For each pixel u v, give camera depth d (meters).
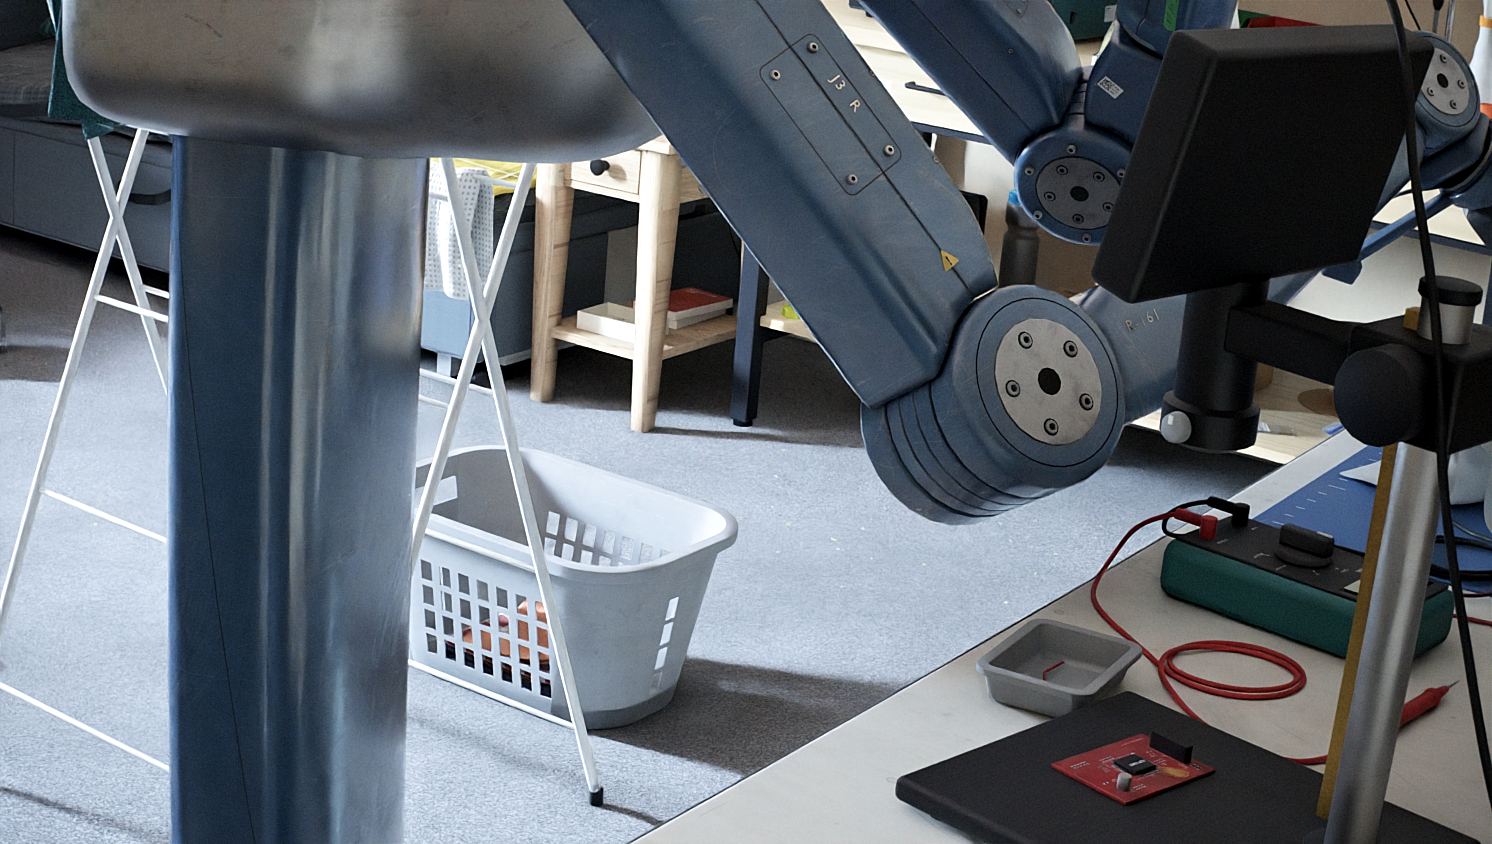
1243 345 0.957
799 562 3.877
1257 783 1.058
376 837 1.777
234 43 1.389
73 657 3.249
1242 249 0.946
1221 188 0.910
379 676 1.736
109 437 4.164
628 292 4.931
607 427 4.472
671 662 3.249
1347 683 0.954
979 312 1.242
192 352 1.527
